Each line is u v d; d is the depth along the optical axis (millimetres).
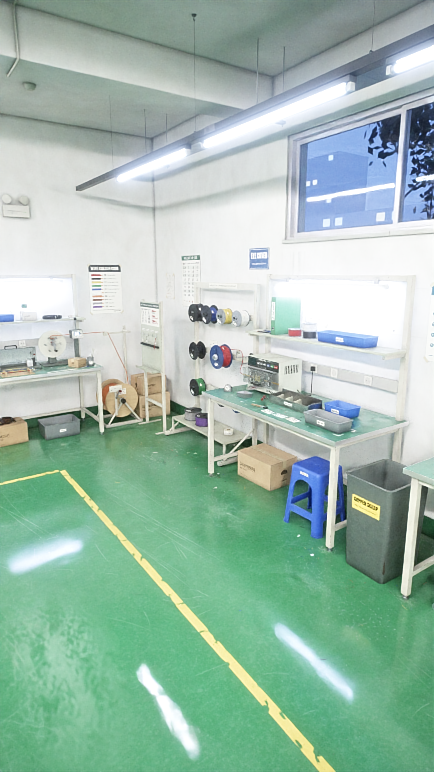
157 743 1904
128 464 4651
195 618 2586
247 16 3095
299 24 3198
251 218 4549
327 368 3865
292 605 2685
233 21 3157
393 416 3502
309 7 2992
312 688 2151
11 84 4206
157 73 3512
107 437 5408
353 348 3325
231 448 5059
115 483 4236
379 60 1998
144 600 2730
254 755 1855
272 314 3994
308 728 1964
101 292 5936
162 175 5841
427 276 3141
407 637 2448
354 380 3650
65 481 4280
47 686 2167
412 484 2580
